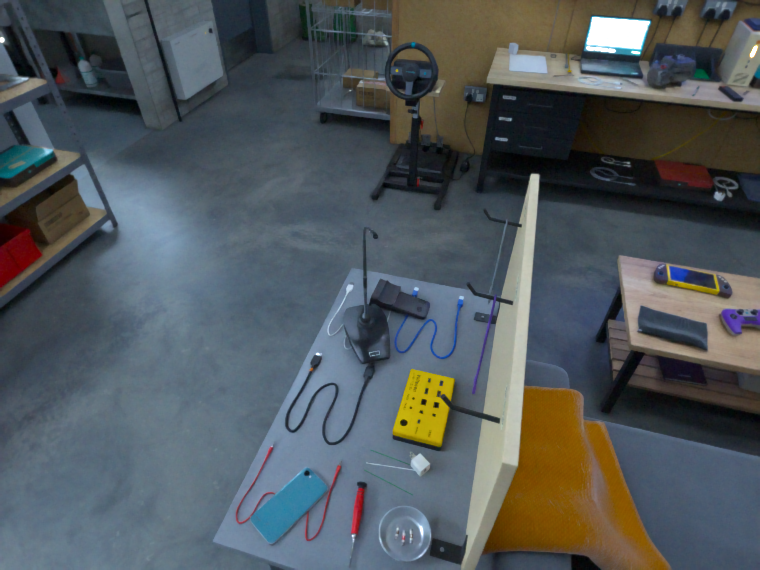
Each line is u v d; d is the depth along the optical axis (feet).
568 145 9.113
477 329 4.105
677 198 9.209
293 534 2.864
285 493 3.018
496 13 9.537
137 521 5.229
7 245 7.431
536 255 8.739
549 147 9.237
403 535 2.813
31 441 5.919
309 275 8.272
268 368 6.784
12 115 8.192
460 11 9.686
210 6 13.377
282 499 2.990
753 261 8.668
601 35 8.933
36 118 8.866
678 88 8.182
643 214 9.763
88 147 11.714
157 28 11.632
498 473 1.821
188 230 9.212
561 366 6.858
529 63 9.036
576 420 3.794
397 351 3.917
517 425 1.874
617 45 8.936
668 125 10.020
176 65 12.047
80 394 6.433
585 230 9.332
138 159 11.287
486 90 10.428
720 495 3.968
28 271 7.788
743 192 9.374
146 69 11.540
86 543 5.059
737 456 4.230
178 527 5.186
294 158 11.394
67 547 5.028
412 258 8.642
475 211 9.789
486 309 4.285
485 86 10.507
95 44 13.967
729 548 3.666
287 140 12.094
